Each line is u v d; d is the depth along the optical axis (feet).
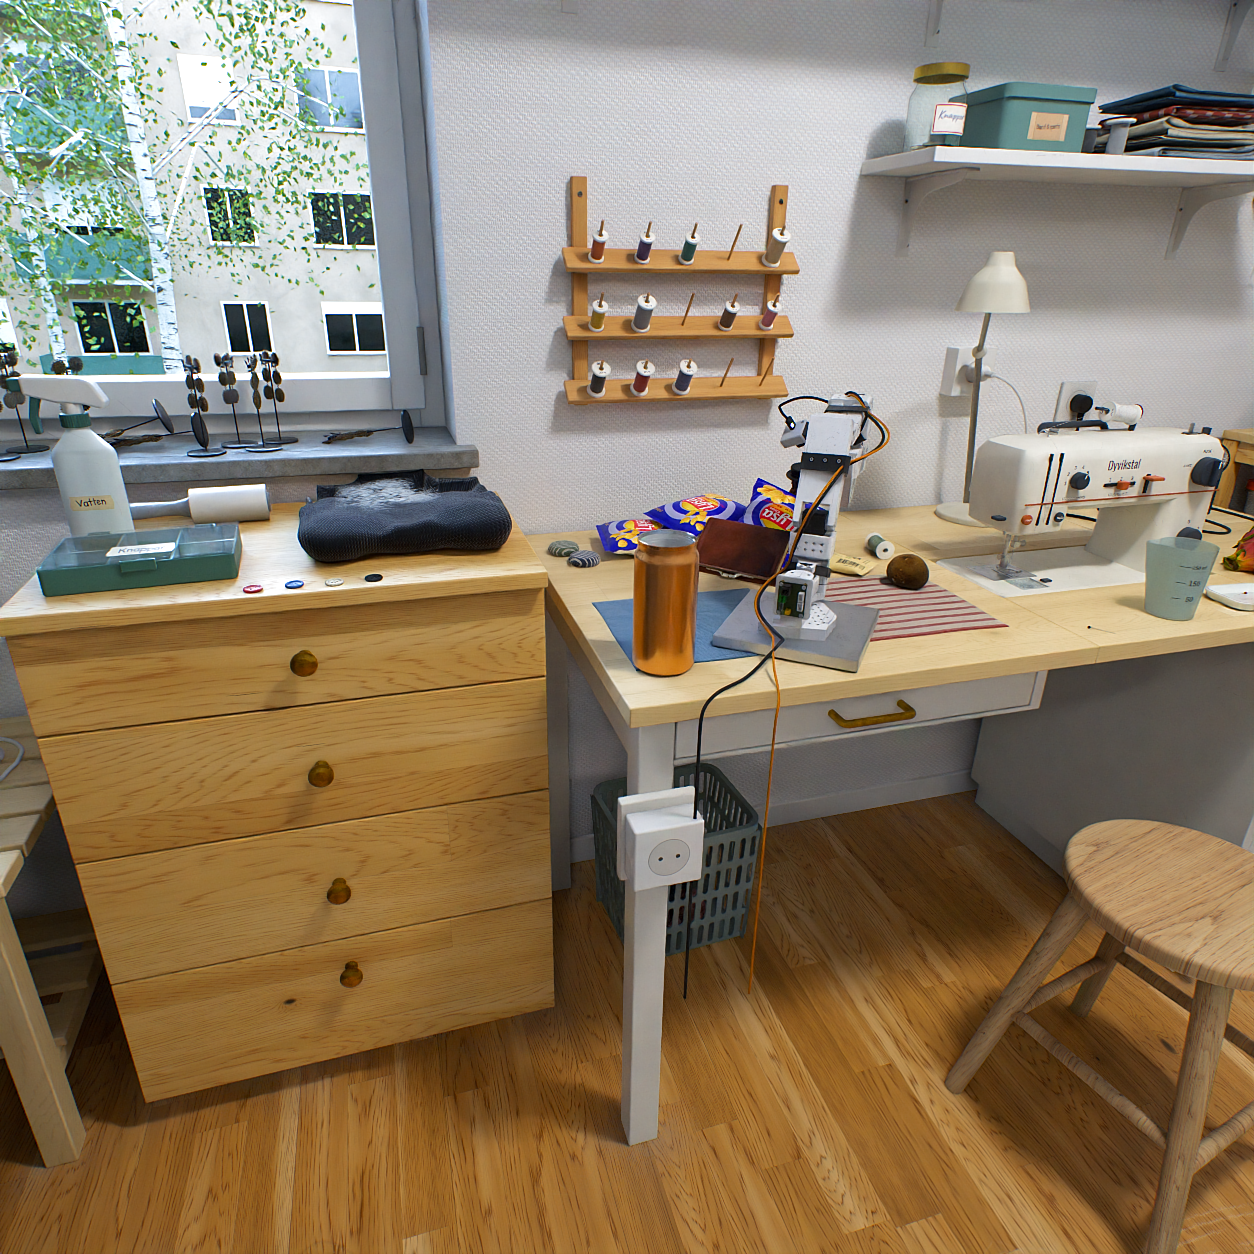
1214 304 5.593
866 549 4.598
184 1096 4.168
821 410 5.063
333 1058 4.368
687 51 4.112
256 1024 3.925
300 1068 4.314
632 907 3.415
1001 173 4.476
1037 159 4.155
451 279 4.196
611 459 4.799
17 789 3.758
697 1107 4.137
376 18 4.124
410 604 3.352
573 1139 3.979
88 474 3.436
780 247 4.383
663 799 3.140
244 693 3.297
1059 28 4.595
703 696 2.986
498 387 4.463
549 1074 4.294
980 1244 3.587
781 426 5.027
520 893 4.080
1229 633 3.633
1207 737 4.578
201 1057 3.907
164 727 3.258
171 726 3.265
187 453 4.146
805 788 6.219
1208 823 4.627
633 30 4.011
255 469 4.121
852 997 4.772
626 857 3.159
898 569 3.996
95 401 3.364
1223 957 3.149
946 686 3.413
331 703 3.423
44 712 3.109
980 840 6.107
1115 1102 3.539
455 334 4.300
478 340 4.343
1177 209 5.229
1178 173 4.459
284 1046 4.022
